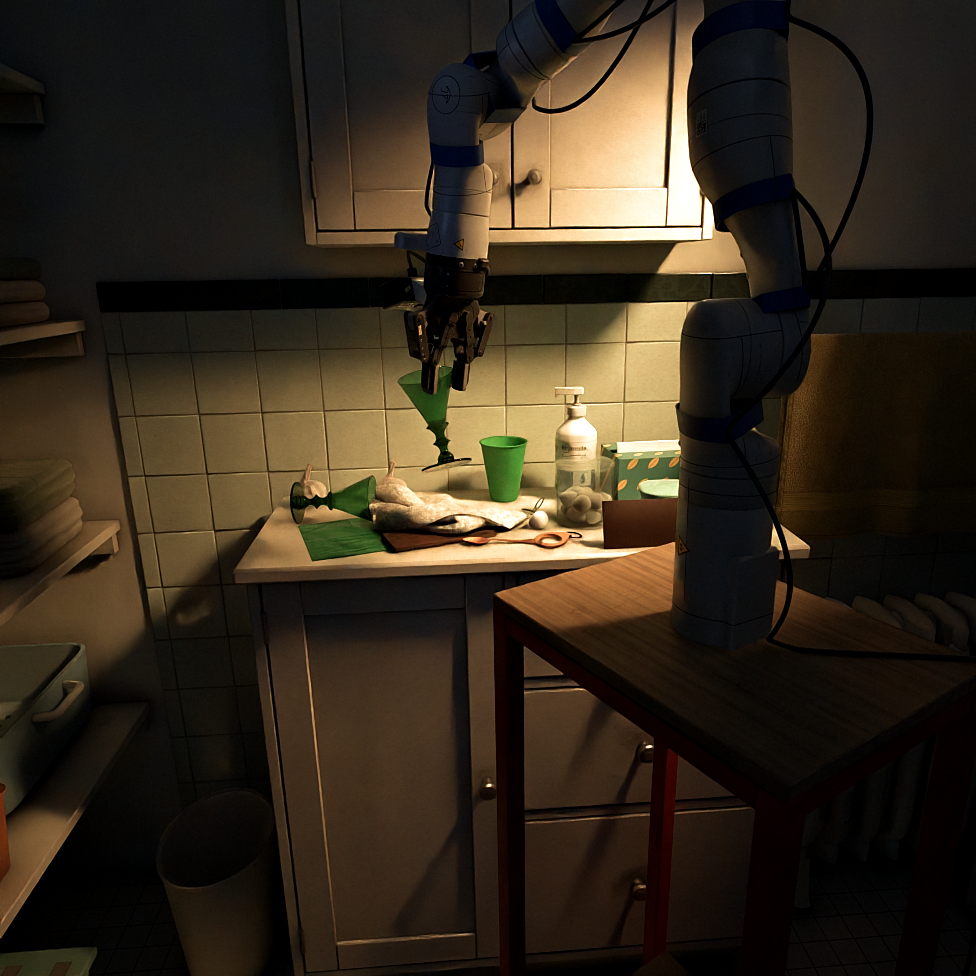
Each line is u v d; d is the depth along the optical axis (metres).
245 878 1.256
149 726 1.484
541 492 1.347
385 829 1.183
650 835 1.130
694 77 0.674
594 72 1.066
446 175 0.848
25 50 1.145
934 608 1.394
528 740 1.148
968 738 0.695
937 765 0.723
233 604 1.427
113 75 1.163
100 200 1.213
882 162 1.291
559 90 1.069
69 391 1.295
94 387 1.297
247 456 1.347
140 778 1.527
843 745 0.576
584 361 1.344
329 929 1.224
